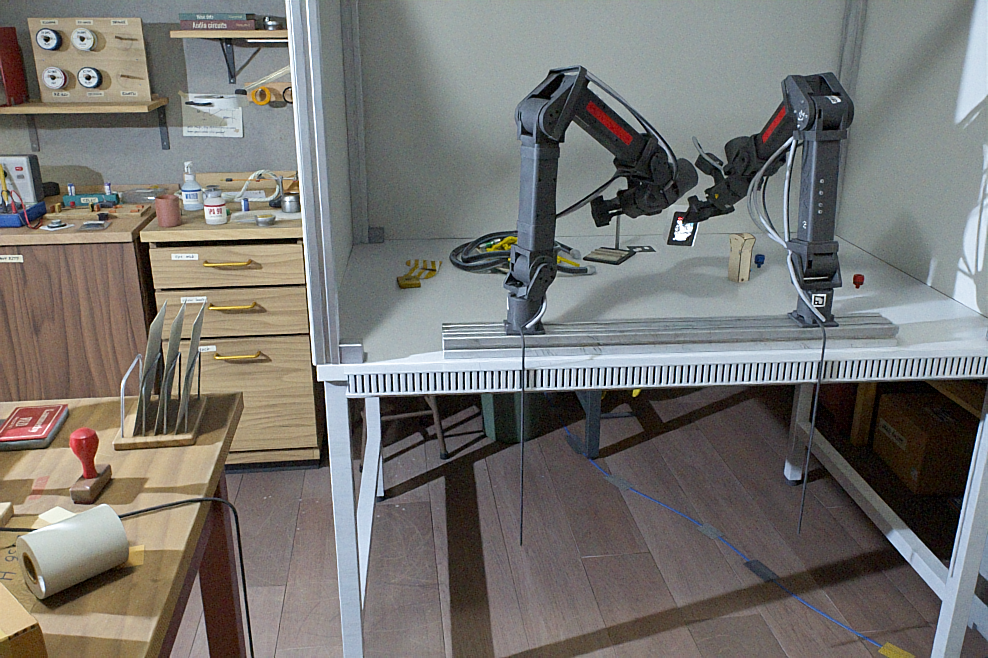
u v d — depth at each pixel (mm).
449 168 2327
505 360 1560
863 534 2437
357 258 2199
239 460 2690
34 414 1131
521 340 1562
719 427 3062
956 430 2595
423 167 2321
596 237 2404
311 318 1506
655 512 2545
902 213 2086
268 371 2585
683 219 1987
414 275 2036
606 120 1530
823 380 1586
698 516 2525
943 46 1904
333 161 1894
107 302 2459
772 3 2248
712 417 3138
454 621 2089
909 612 2122
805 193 1581
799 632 2053
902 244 2090
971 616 2029
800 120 1553
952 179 1884
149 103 2666
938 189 1936
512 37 2228
